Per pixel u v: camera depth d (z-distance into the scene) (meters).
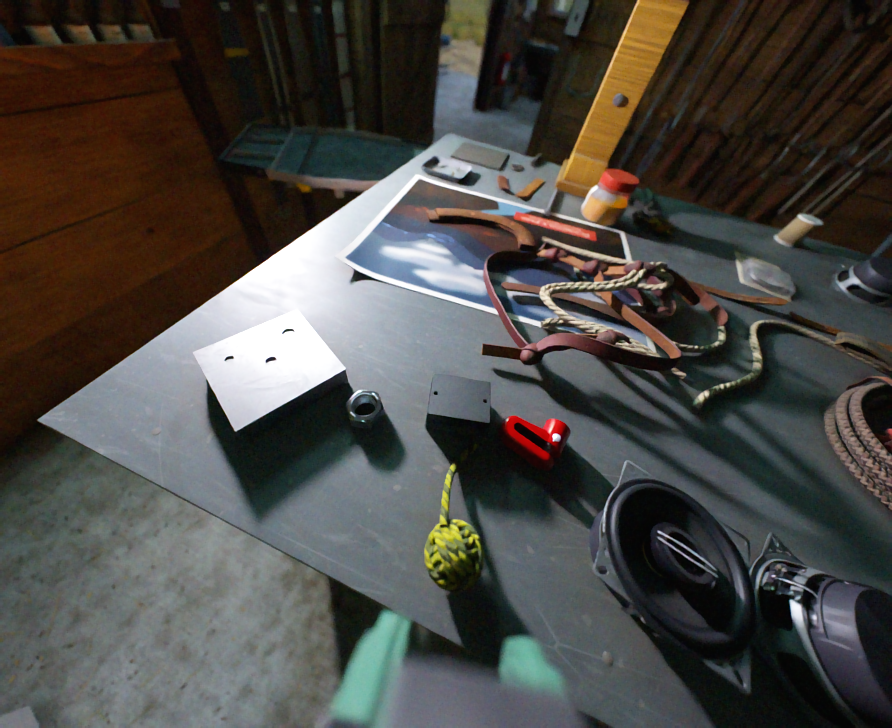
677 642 0.170
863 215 1.462
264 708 0.749
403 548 0.218
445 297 0.396
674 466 0.289
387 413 0.282
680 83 1.374
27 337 0.962
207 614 0.839
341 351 0.320
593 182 0.661
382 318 0.358
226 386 0.251
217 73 1.181
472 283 0.423
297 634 0.838
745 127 1.345
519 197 0.632
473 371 0.327
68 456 1.031
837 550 0.260
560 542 0.234
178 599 0.849
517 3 4.261
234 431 0.253
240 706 0.746
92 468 1.019
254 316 0.334
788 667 0.194
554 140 1.700
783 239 0.668
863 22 1.082
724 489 0.281
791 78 1.252
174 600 0.847
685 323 0.435
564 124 1.633
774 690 0.197
